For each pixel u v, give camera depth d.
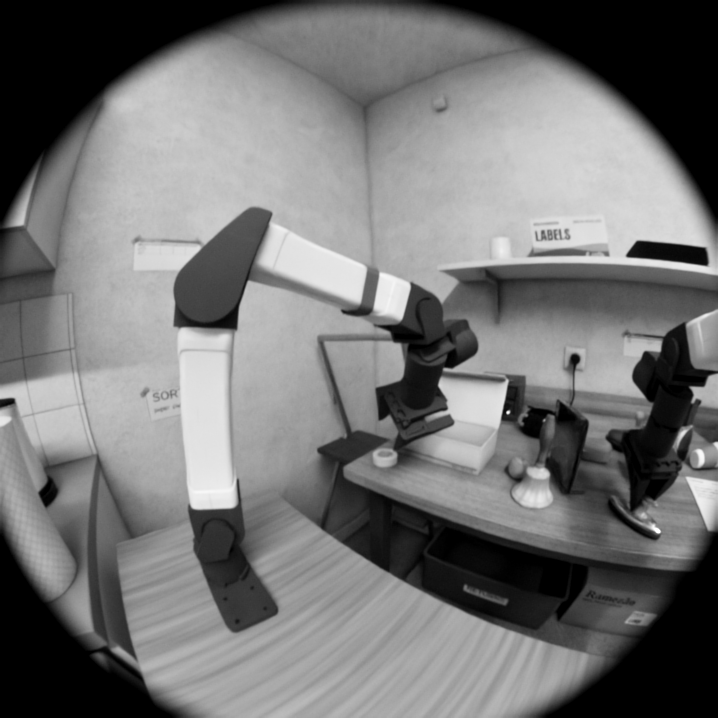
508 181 0.770
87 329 0.447
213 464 0.239
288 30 0.442
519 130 0.651
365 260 1.253
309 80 0.764
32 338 0.317
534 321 0.851
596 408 0.715
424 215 1.054
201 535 0.231
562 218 0.539
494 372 0.995
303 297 0.999
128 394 0.556
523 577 0.720
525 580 0.702
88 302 0.437
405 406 0.419
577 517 0.297
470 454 0.485
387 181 1.130
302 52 0.602
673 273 0.356
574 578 0.561
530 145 0.651
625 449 0.273
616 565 0.227
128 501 0.544
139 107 0.338
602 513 0.284
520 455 0.535
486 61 0.562
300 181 0.890
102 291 0.464
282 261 0.237
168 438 0.655
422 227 1.075
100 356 0.485
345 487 1.312
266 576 0.288
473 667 0.144
